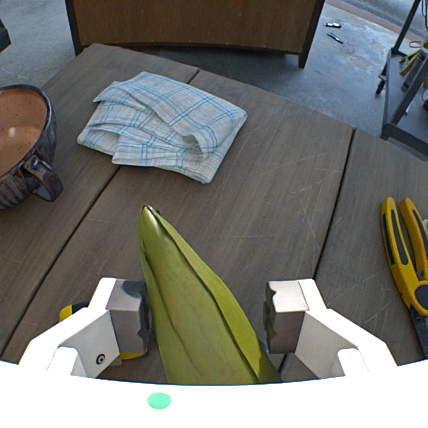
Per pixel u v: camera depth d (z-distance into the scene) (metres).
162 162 0.321
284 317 0.087
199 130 0.330
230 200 0.327
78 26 1.465
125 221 0.306
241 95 0.407
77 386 0.051
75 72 0.414
